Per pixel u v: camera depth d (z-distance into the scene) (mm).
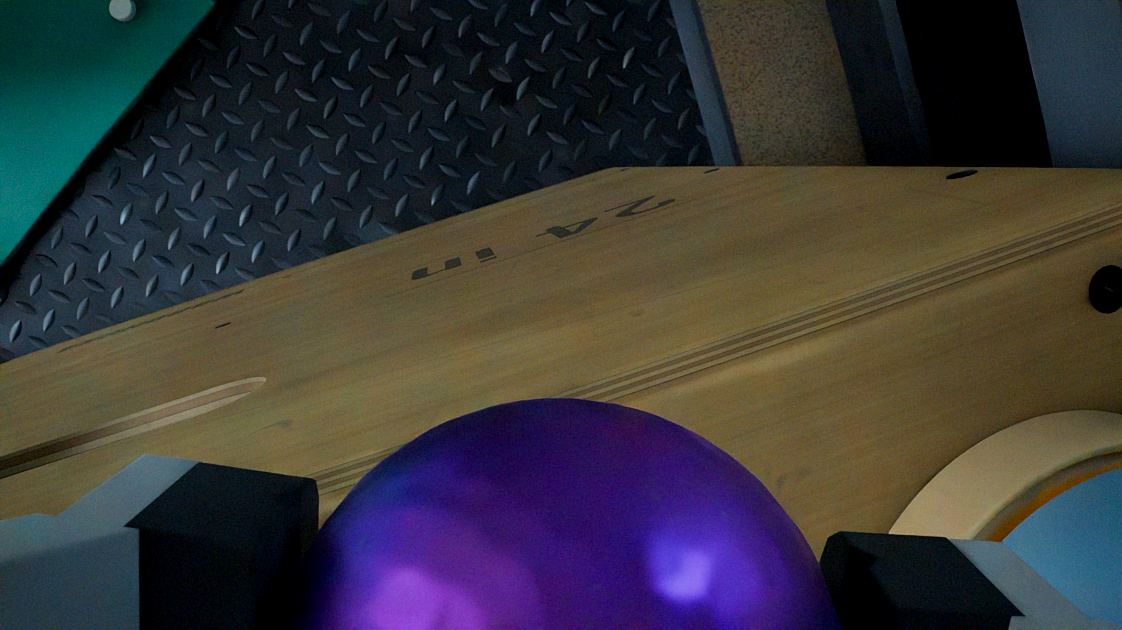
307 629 58
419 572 54
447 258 411
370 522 60
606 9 725
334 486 135
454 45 714
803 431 138
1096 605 108
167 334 474
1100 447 128
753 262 202
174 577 61
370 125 715
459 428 65
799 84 619
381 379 200
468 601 52
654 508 56
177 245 708
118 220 700
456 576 53
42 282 699
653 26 731
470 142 726
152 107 692
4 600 52
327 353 256
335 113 710
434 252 464
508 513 55
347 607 56
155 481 69
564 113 732
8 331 700
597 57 729
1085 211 160
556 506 56
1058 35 269
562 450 60
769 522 61
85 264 701
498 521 55
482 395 161
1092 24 253
